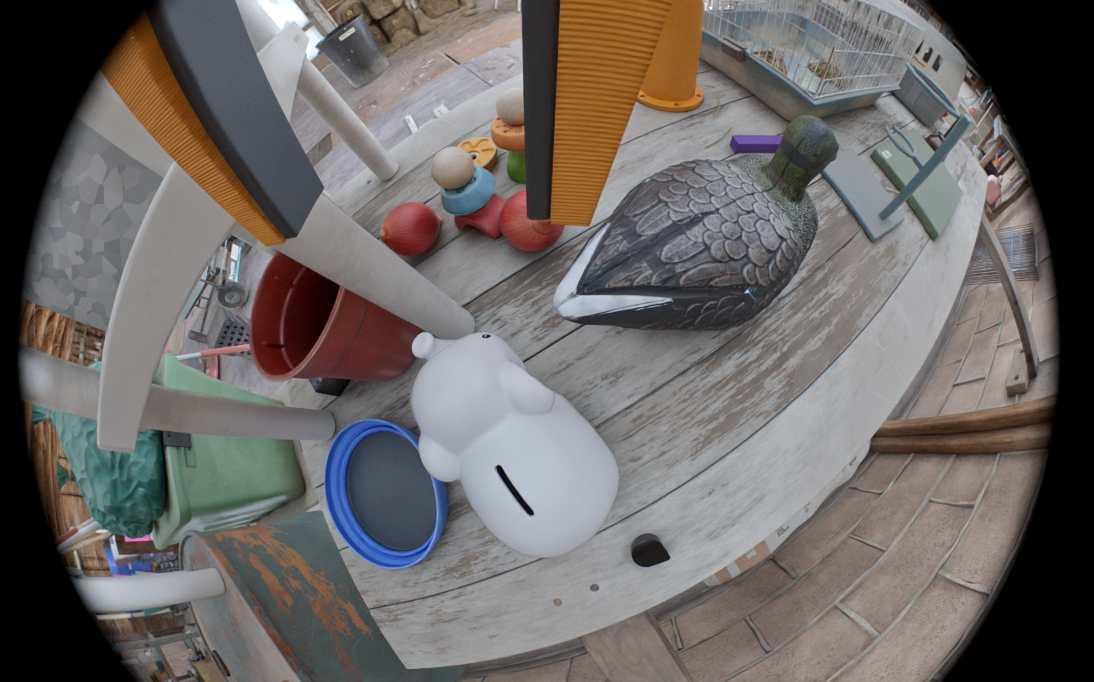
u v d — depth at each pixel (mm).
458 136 449
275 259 260
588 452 206
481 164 392
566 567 279
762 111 344
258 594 221
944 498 278
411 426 351
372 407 369
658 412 297
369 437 358
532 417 207
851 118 302
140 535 269
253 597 209
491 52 1783
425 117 1699
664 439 290
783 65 329
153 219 55
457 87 1725
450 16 2320
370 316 266
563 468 187
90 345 2164
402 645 286
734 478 263
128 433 97
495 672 859
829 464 236
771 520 241
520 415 207
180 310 94
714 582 663
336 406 384
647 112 383
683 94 352
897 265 248
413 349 218
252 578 237
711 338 300
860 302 260
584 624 258
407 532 319
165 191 53
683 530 263
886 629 180
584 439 213
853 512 605
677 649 612
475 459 195
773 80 287
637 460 291
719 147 345
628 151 372
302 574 312
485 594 287
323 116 301
